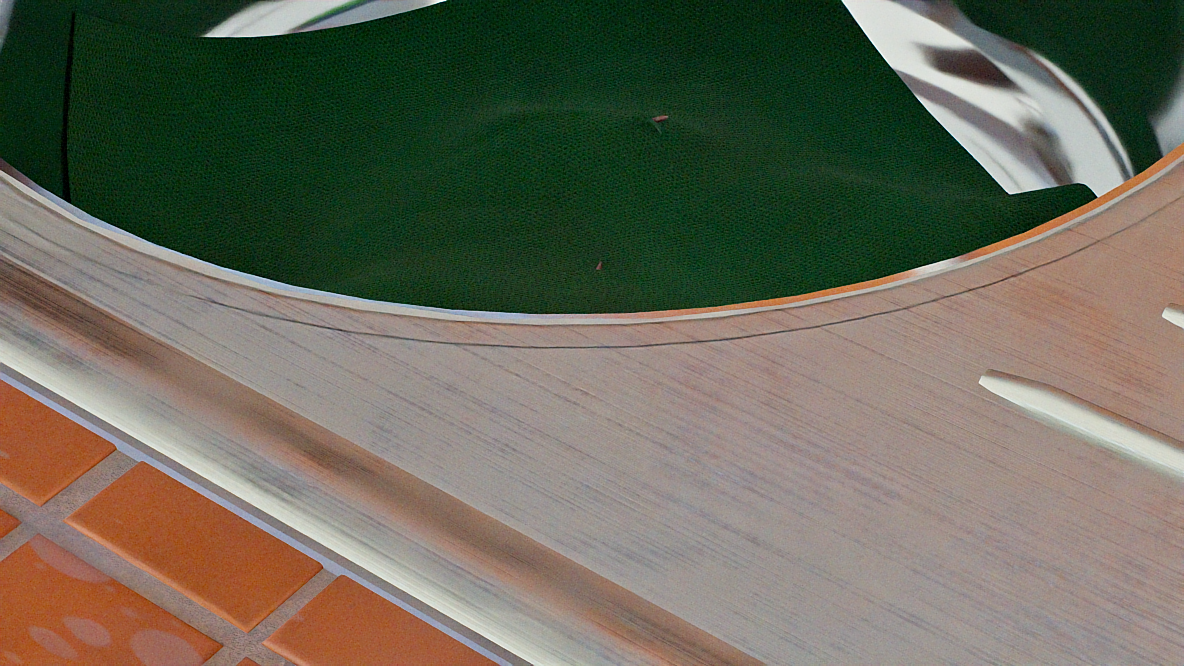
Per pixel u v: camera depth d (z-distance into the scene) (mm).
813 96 782
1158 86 694
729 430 432
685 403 438
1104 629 390
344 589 396
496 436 432
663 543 409
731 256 686
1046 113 747
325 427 435
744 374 445
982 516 412
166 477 420
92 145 718
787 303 465
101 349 447
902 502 415
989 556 404
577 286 653
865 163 748
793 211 700
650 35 811
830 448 427
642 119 729
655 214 703
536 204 706
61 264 478
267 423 431
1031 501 415
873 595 397
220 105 765
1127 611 393
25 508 415
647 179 715
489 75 797
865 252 675
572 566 404
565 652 380
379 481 419
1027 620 392
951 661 385
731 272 677
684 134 733
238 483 415
